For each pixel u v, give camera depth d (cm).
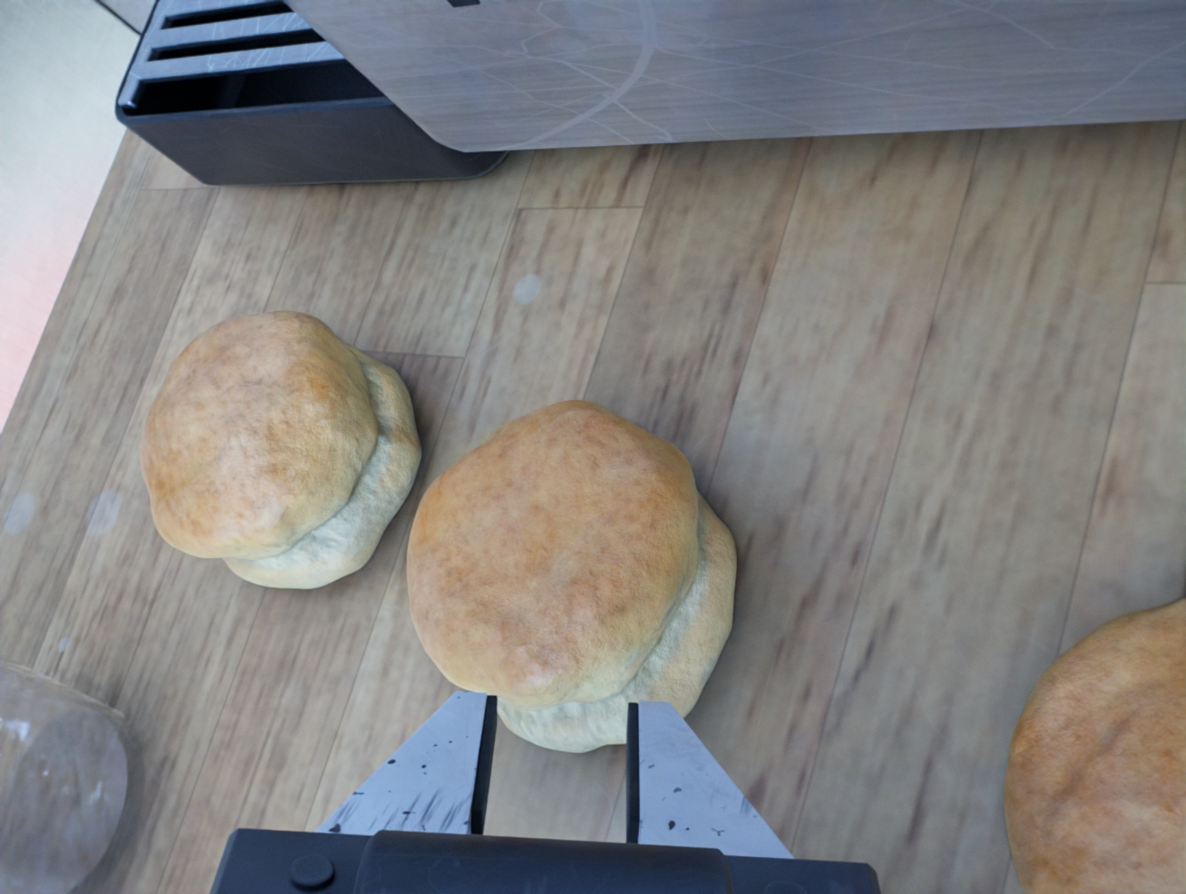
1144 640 22.8
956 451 30.7
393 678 36.7
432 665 36.2
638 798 25.2
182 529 36.7
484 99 33.8
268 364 36.3
